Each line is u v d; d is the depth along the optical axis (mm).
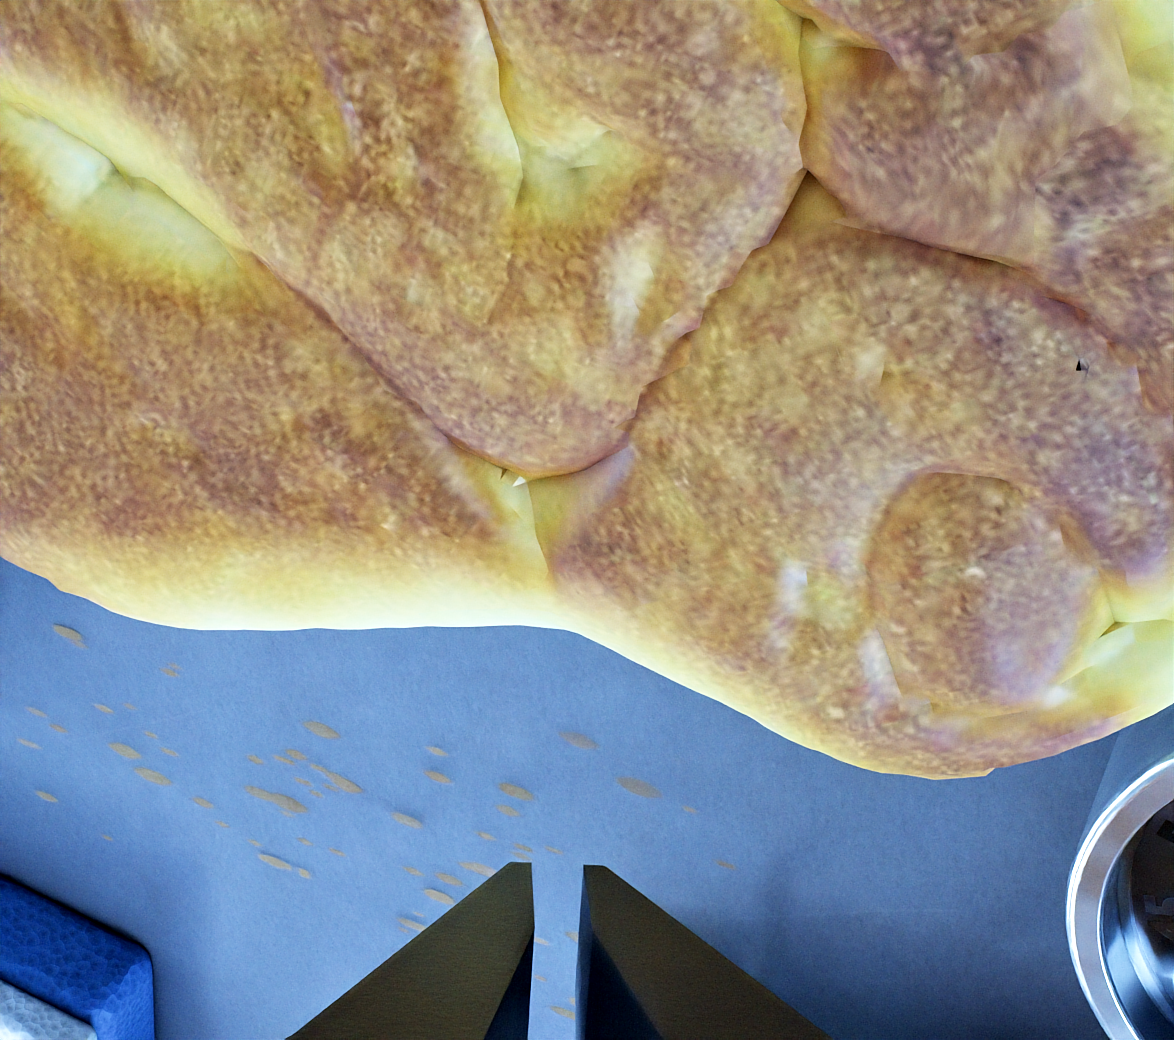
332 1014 114
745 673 181
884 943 282
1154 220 149
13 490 196
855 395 163
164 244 178
